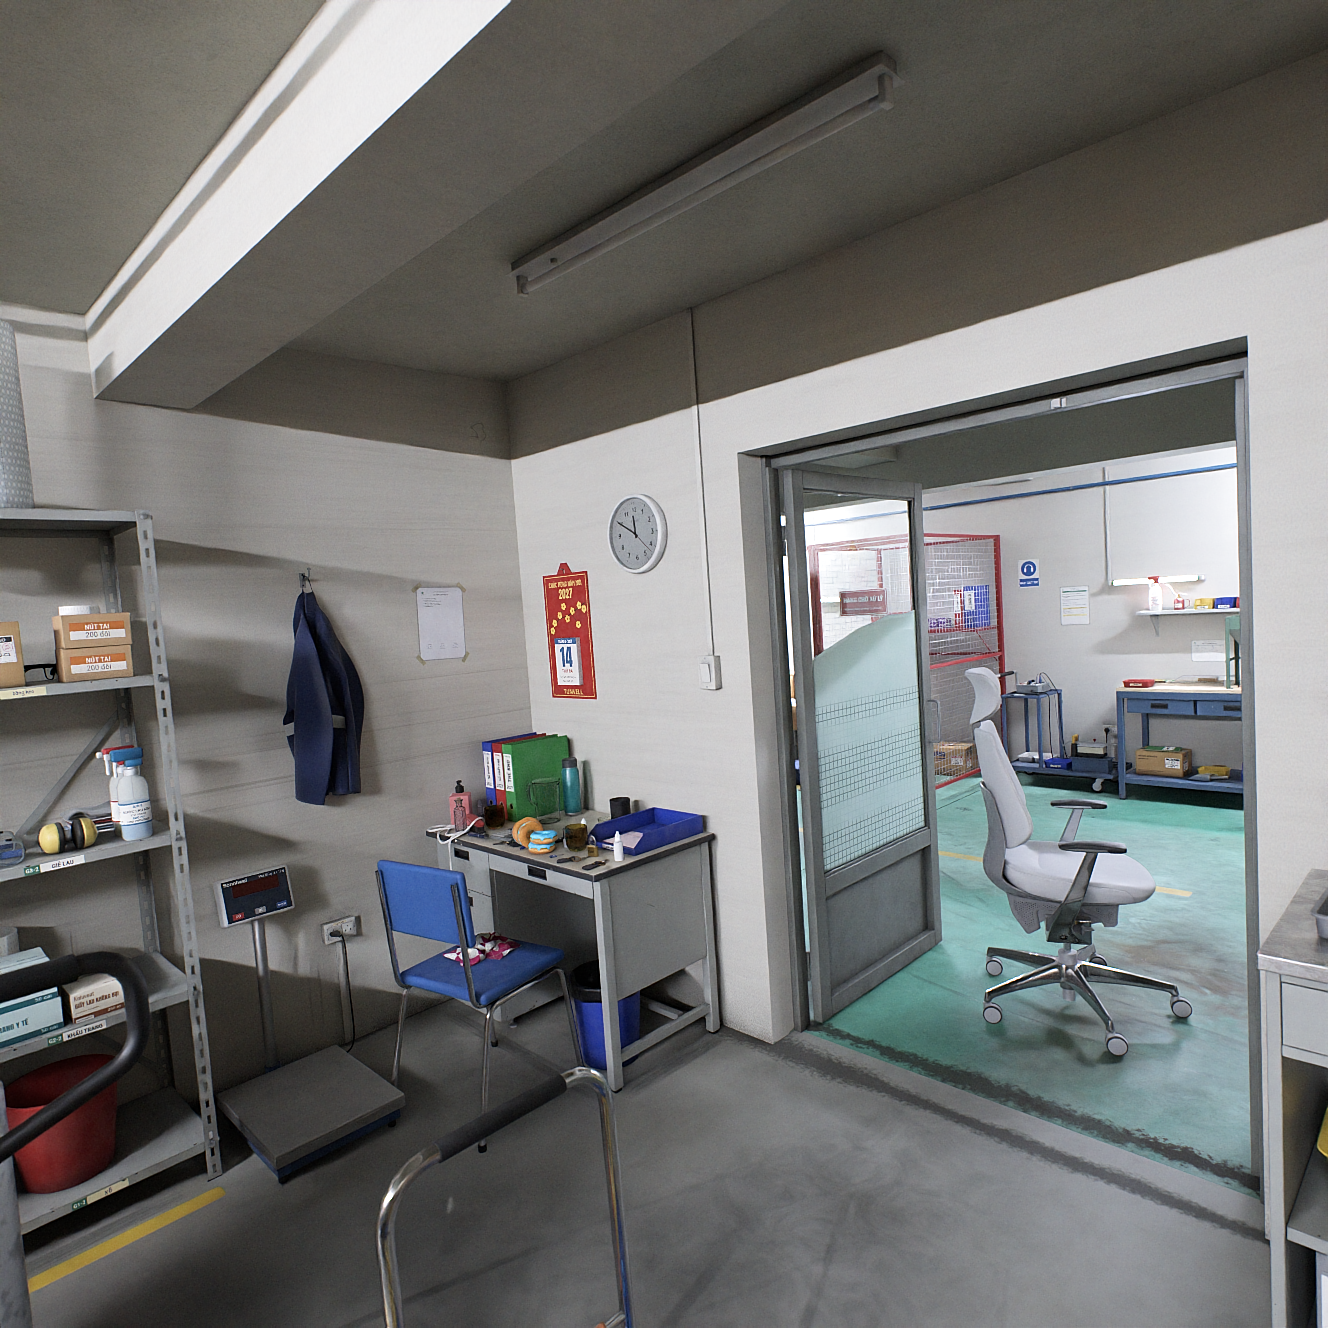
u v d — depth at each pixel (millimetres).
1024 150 2050
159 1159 2410
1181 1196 2163
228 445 2965
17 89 1578
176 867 2424
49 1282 2131
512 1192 2350
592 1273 2042
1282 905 1922
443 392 3561
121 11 1401
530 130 1368
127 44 1479
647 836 2921
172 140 1772
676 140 1902
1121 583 6416
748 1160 2417
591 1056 2954
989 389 2274
